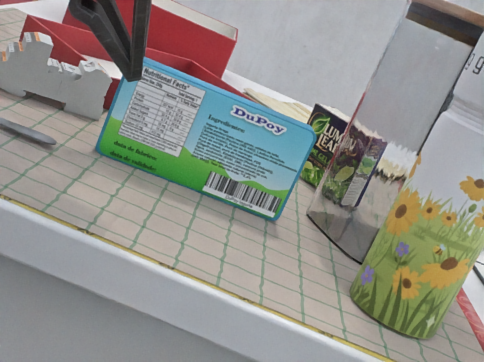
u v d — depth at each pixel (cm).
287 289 46.2
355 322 45.9
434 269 45.6
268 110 55.1
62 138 54.8
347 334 43.7
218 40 96.7
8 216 41.2
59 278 42.1
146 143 54.6
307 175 72.0
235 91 85.7
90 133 58.6
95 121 62.2
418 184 46.0
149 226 46.3
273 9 222.5
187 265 43.3
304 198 66.7
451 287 46.4
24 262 41.9
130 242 43.0
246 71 228.1
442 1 52.9
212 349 47.0
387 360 42.9
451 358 46.9
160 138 54.6
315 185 71.0
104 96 65.8
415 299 46.1
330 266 53.2
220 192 56.0
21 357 48.1
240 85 109.7
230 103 53.9
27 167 47.0
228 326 42.1
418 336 47.1
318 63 225.9
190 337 46.9
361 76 226.1
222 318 42.0
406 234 46.1
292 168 55.6
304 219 61.0
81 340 47.5
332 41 223.8
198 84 53.4
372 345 43.7
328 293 48.3
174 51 97.2
